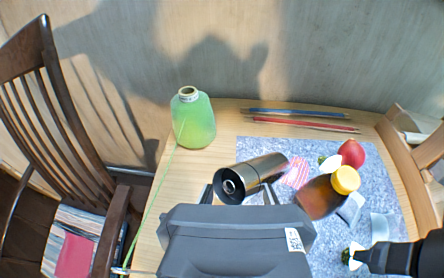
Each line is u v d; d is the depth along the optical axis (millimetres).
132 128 697
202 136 355
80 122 275
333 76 421
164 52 411
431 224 169
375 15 246
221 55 414
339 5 259
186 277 61
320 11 284
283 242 81
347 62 375
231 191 167
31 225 724
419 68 307
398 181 303
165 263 69
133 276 202
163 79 485
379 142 397
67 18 289
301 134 421
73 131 266
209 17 331
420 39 236
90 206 551
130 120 653
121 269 104
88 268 359
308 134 421
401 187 290
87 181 887
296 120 445
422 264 68
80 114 638
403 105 443
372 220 248
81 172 838
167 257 73
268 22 329
